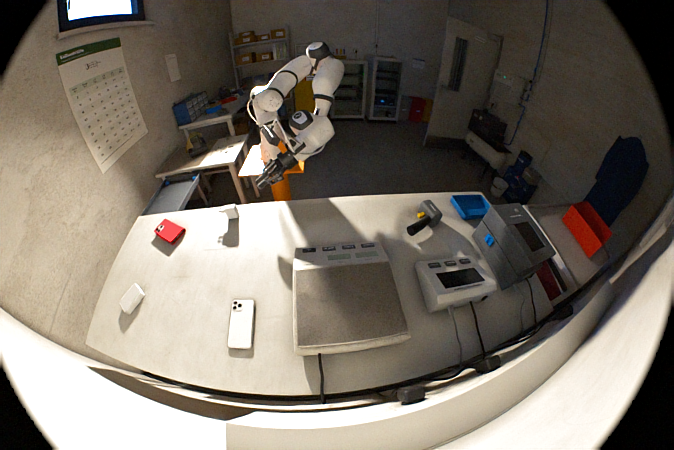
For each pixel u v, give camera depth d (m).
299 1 2.265
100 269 0.727
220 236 0.705
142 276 0.566
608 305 0.163
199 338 0.450
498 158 2.102
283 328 0.490
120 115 0.843
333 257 0.578
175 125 1.549
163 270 0.592
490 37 1.554
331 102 0.784
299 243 0.684
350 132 3.329
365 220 0.752
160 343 0.417
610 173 0.634
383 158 2.711
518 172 1.883
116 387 0.266
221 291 0.556
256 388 0.376
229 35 2.300
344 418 0.201
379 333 0.402
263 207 0.808
